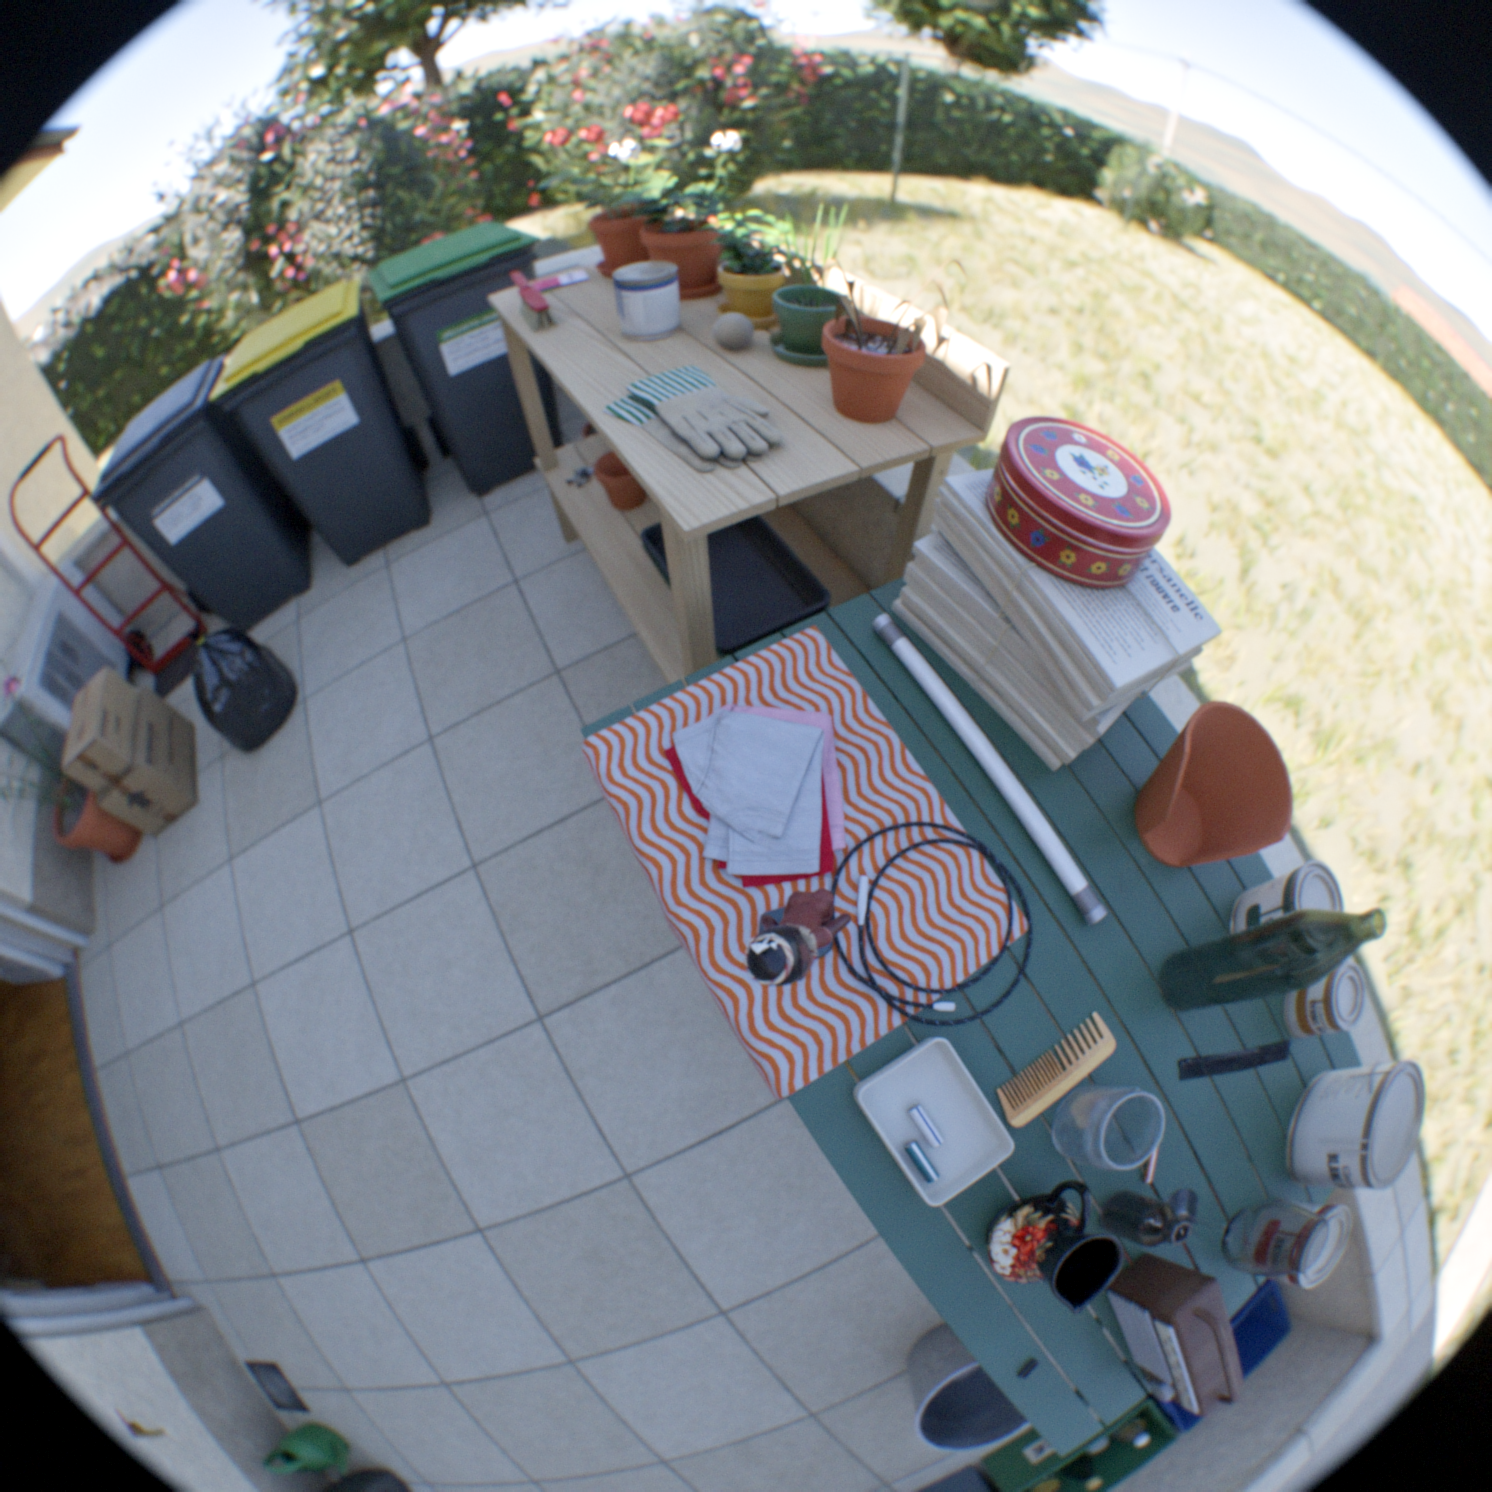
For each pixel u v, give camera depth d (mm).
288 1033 1115
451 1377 717
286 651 1649
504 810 1400
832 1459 634
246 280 1905
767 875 598
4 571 907
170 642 1717
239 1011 1123
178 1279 642
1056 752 635
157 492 1052
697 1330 850
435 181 1877
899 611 738
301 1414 498
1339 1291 360
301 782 1432
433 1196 970
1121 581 507
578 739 1485
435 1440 579
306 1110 1028
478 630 1649
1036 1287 385
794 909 478
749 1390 764
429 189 1973
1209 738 560
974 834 619
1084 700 507
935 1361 682
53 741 1079
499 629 1647
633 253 1002
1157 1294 298
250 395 1048
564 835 1373
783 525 1403
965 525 590
